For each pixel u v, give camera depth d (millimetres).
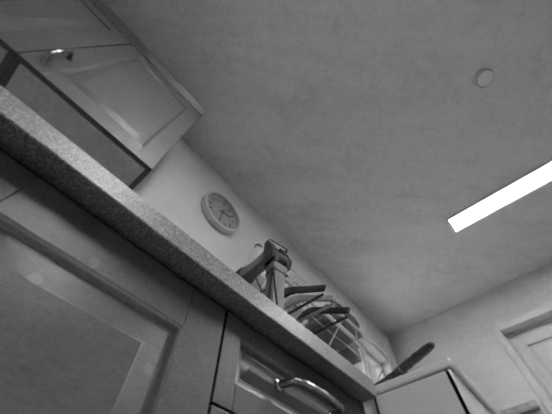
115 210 376
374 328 2923
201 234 1509
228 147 1964
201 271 436
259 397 425
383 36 1609
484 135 1917
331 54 1659
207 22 1573
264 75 1720
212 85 1750
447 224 2274
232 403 382
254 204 2210
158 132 1109
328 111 1835
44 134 338
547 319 2358
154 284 392
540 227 2333
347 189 2141
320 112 1838
